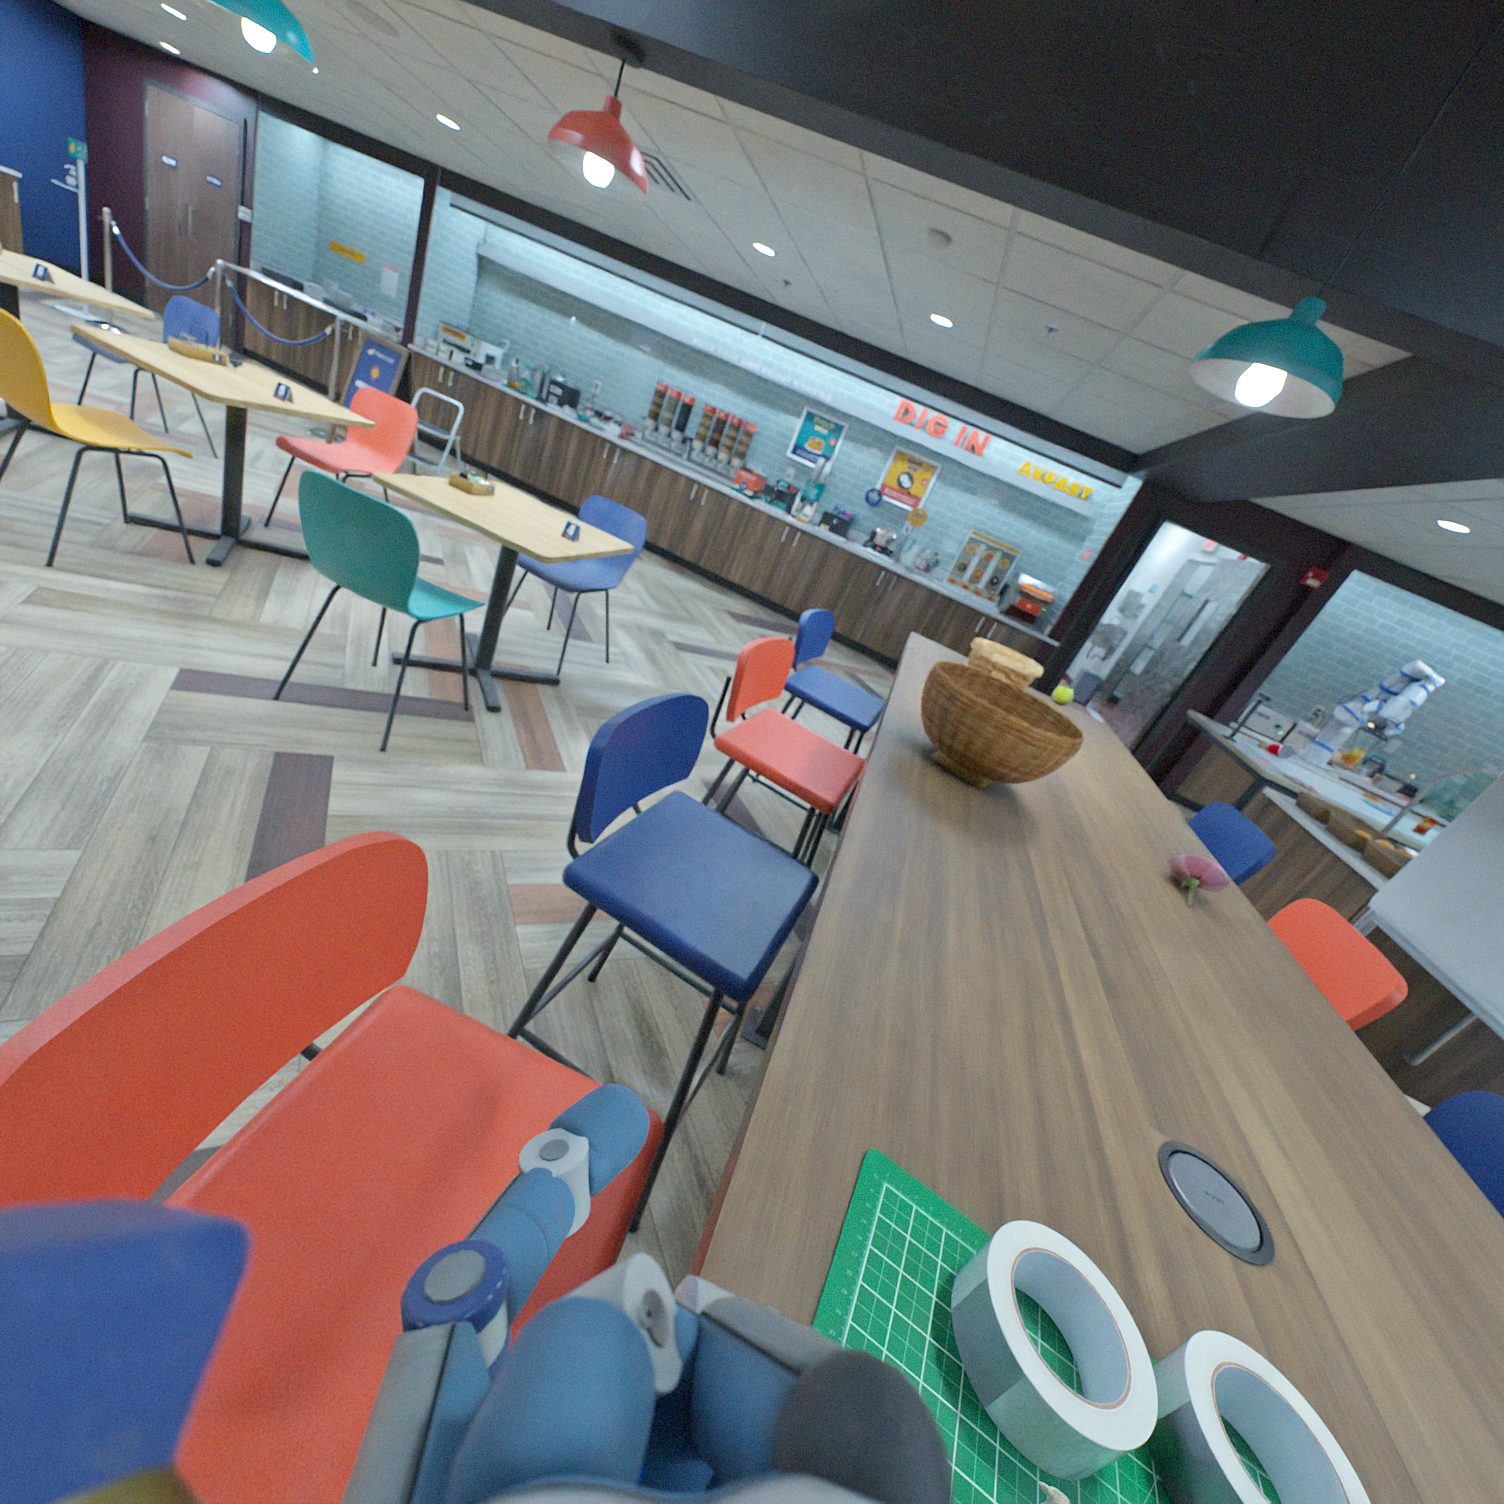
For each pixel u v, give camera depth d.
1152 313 2.560
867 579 5.845
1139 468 4.783
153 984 0.455
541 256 6.511
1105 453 5.059
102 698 1.863
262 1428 0.446
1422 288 1.567
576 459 6.296
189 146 6.471
